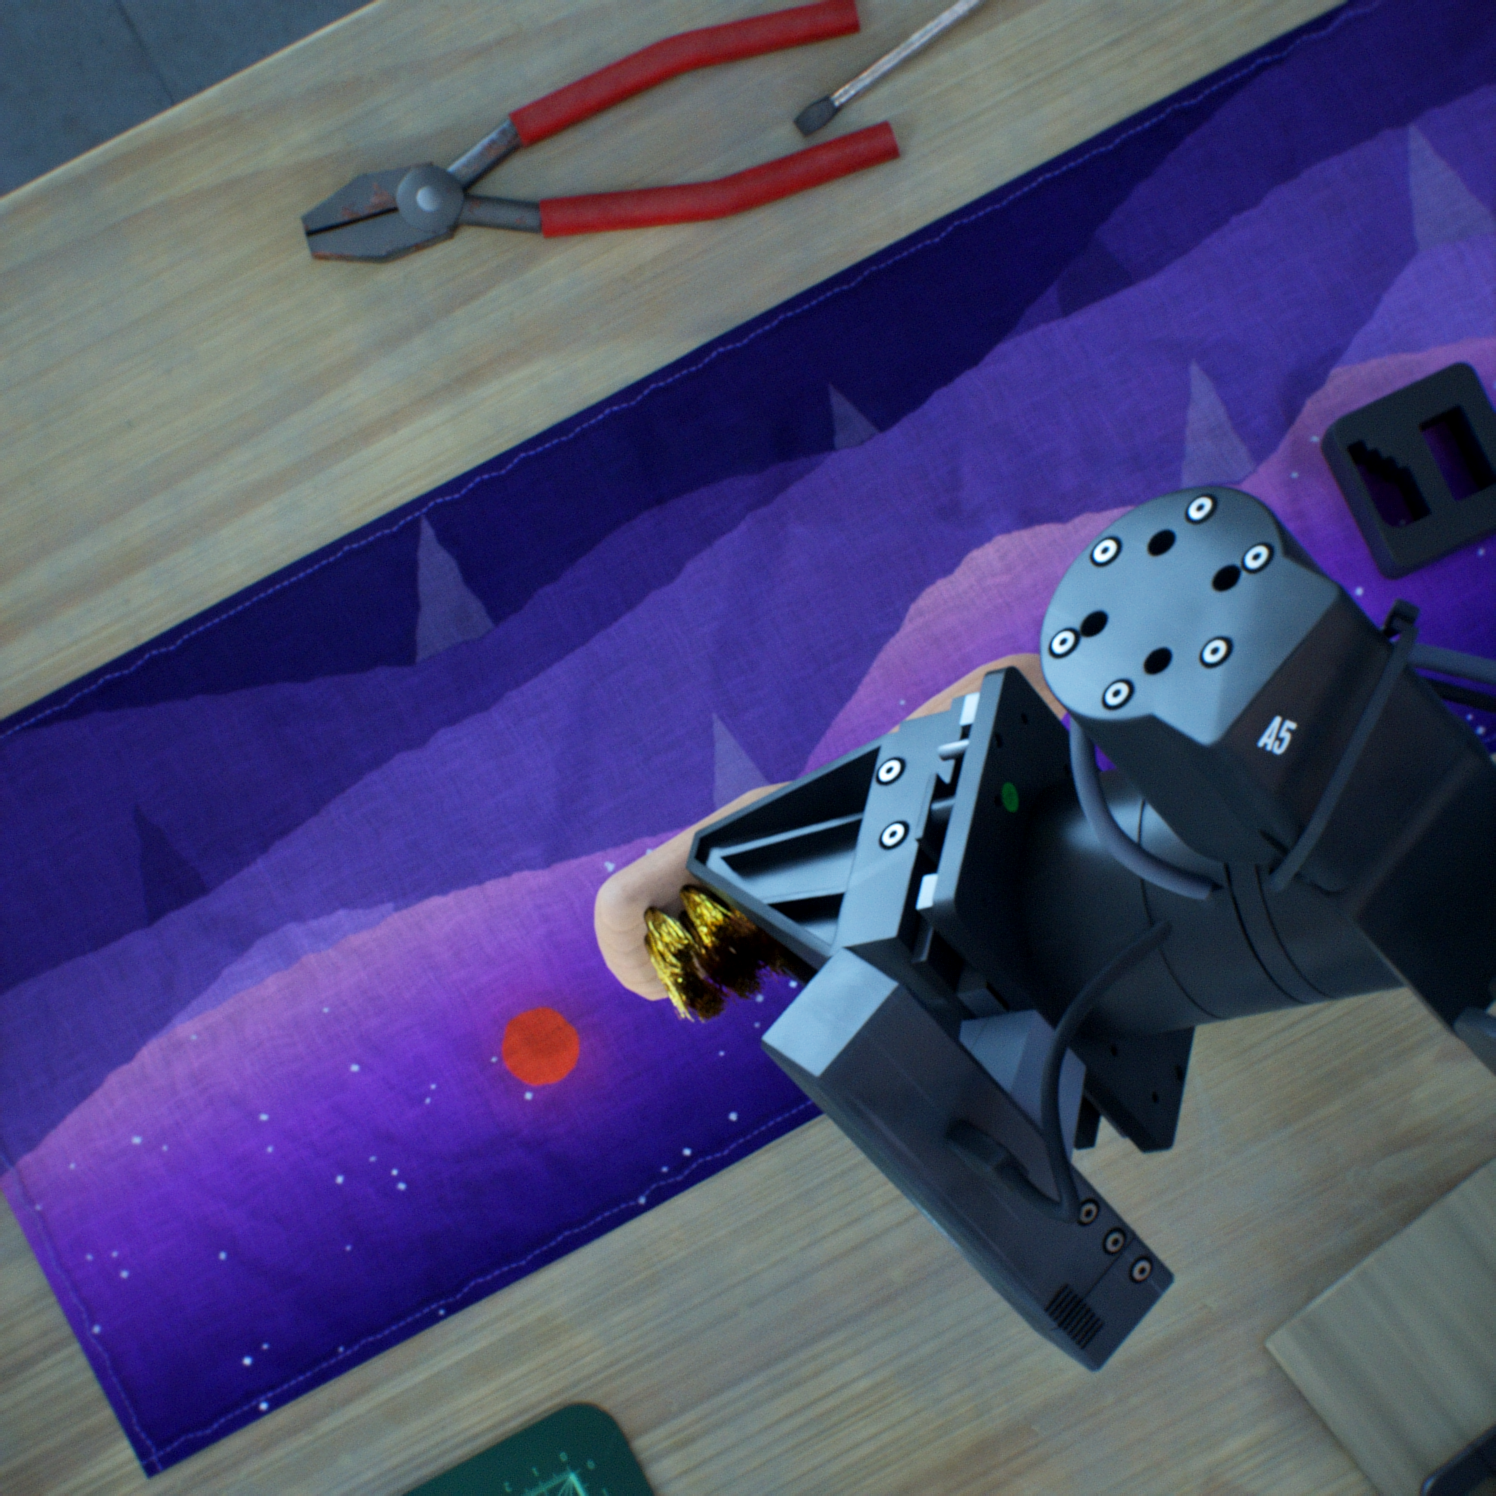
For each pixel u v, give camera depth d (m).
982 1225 0.991
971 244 1.428
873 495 1.420
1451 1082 1.402
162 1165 1.400
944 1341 1.395
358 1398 1.393
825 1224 1.398
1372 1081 1.402
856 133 1.421
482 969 1.405
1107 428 1.422
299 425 1.424
